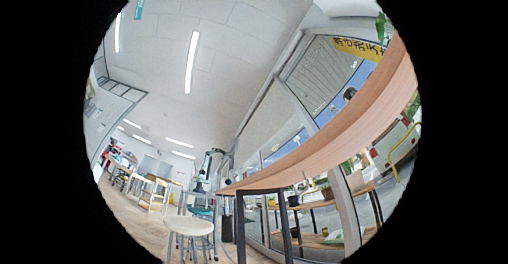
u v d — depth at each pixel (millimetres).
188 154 3986
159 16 639
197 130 2718
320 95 2093
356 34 330
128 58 873
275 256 333
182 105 2034
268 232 618
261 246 530
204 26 1014
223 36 1180
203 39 1162
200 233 219
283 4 826
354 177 401
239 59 1479
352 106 100
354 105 97
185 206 562
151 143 3375
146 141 3154
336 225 561
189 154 3980
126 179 1058
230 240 743
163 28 827
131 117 2074
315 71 1662
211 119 2427
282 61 1391
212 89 1840
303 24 930
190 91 1790
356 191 335
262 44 1316
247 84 1828
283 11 912
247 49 1367
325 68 1594
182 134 2844
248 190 499
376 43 213
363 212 422
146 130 2641
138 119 2188
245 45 1318
